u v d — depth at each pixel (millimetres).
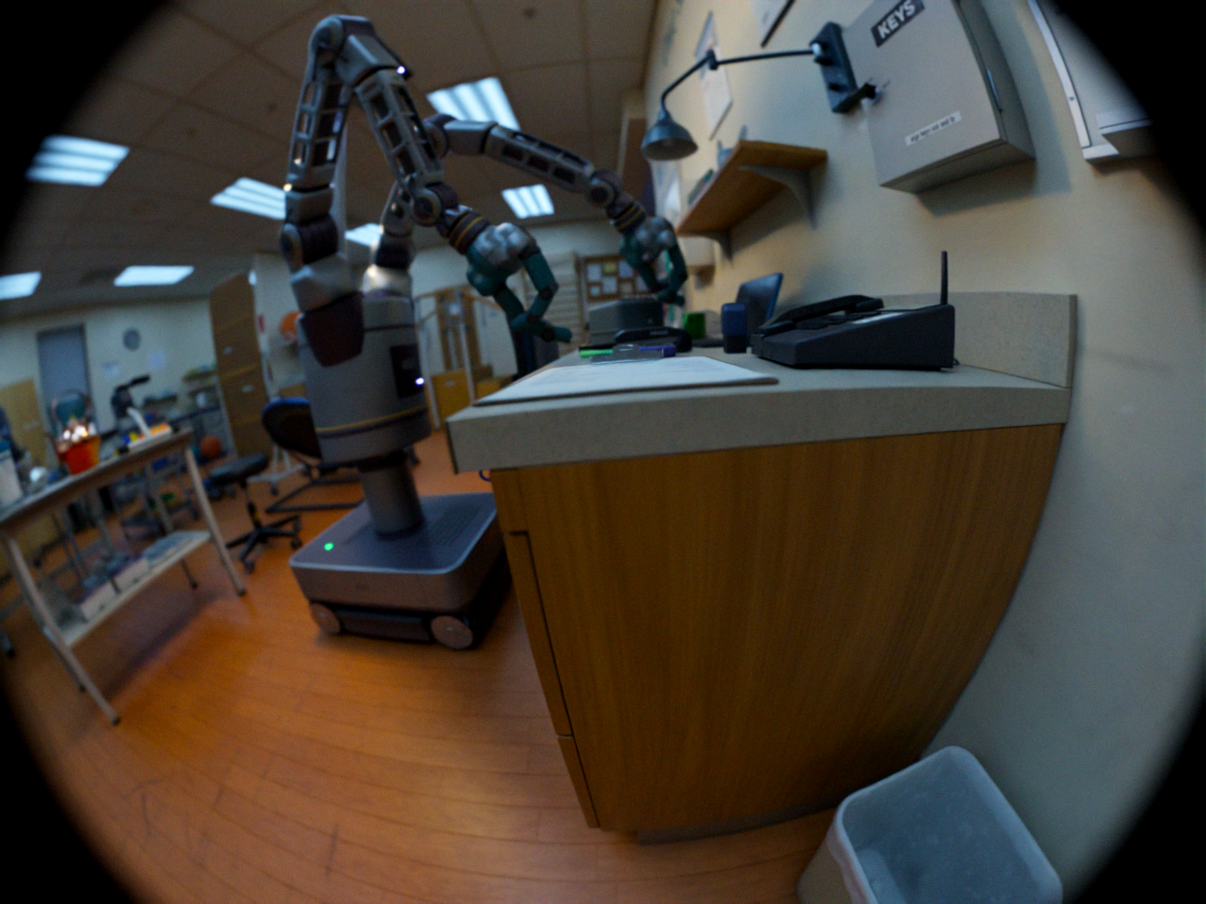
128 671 650
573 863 462
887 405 239
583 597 290
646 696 330
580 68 1928
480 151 716
